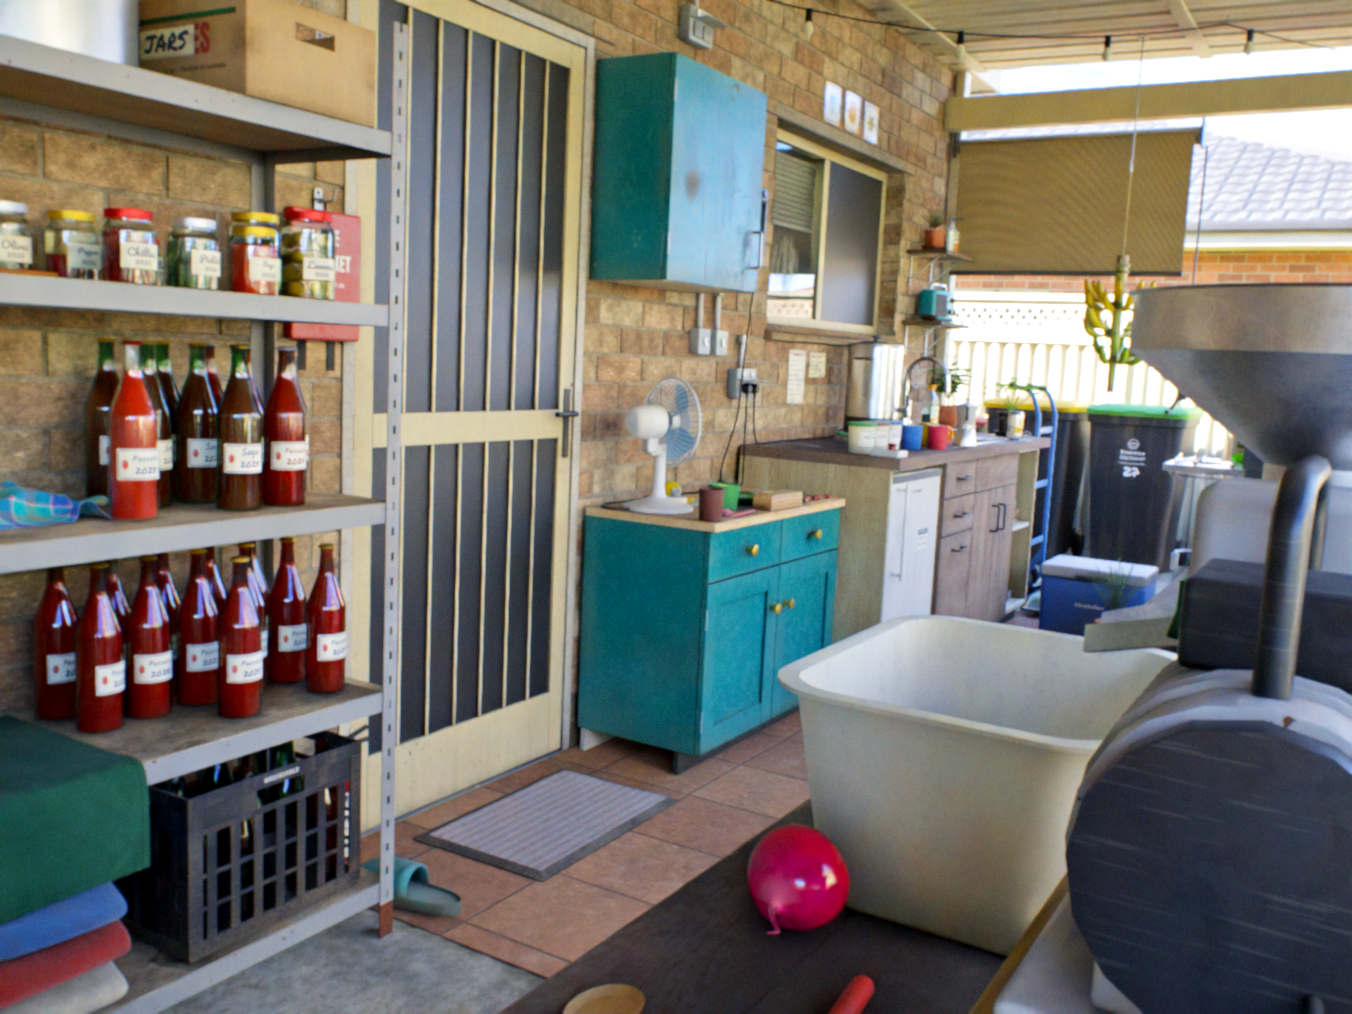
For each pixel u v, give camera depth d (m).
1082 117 5.430
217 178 2.339
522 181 3.151
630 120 3.307
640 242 3.324
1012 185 5.709
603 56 3.378
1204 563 0.603
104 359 2.176
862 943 0.922
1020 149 5.675
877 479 4.024
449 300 2.960
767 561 3.607
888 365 4.795
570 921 2.506
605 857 2.831
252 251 2.101
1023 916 0.893
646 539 3.397
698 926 0.937
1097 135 5.494
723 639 3.432
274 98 1.951
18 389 2.049
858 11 4.808
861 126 4.955
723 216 3.520
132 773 1.860
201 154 2.304
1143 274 5.422
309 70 2.009
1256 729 0.469
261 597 2.280
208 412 2.122
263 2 1.912
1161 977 0.493
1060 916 0.636
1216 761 0.474
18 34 1.648
